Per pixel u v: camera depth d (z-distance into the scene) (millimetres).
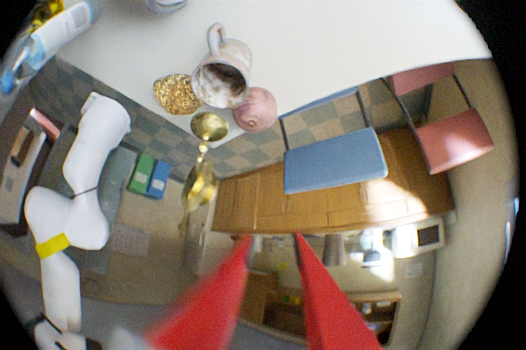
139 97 308
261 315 1479
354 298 1050
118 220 1861
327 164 506
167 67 242
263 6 143
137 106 1239
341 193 1273
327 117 1218
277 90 286
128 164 1812
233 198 2206
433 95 543
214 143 478
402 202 863
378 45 148
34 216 114
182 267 2469
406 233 844
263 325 1394
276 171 1884
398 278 939
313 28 162
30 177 1200
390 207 925
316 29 162
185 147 1889
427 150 324
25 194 1031
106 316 946
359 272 1275
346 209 1202
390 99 864
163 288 2069
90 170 263
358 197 1153
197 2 135
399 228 906
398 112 940
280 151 1791
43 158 1664
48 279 95
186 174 2701
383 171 370
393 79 379
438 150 286
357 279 1253
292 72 244
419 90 664
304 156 579
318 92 273
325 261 1156
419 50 111
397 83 384
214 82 237
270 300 1665
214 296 51
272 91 290
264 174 1994
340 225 1187
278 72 248
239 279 73
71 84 798
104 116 291
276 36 186
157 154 2110
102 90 988
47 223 141
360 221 1064
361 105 481
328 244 1220
